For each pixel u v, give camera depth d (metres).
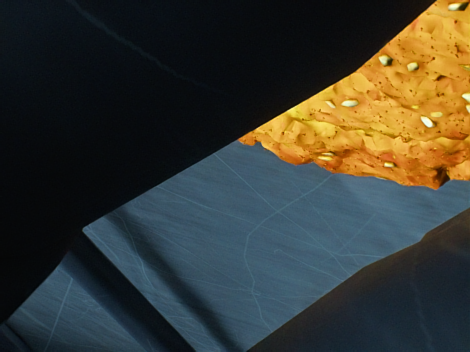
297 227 0.217
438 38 0.126
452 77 0.132
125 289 0.262
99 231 0.268
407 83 0.137
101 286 0.256
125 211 0.249
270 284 0.249
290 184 0.202
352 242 0.212
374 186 0.189
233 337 0.294
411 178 0.162
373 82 0.140
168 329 0.278
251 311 0.270
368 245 0.210
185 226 0.241
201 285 0.270
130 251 0.270
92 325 0.344
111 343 0.353
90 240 0.252
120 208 0.249
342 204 0.200
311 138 0.161
